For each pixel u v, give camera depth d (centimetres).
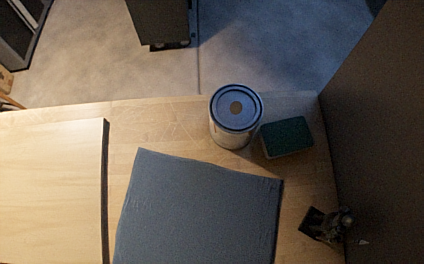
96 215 42.2
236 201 44.6
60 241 40.2
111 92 159.7
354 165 39.4
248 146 48.6
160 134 49.3
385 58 29.3
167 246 41.7
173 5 128.3
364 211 36.1
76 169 45.0
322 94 50.6
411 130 25.6
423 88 23.1
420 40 22.5
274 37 176.7
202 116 50.7
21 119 50.2
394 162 29.0
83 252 39.7
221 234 42.6
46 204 42.5
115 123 50.0
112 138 48.9
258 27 179.8
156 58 169.0
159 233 42.5
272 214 43.7
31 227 40.7
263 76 164.5
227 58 169.2
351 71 38.5
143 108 51.2
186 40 157.5
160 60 168.4
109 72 165.2
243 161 47.6
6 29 135.1
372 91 33.2
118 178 46.1
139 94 159.2
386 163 30.7
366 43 33.2
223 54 170.4
